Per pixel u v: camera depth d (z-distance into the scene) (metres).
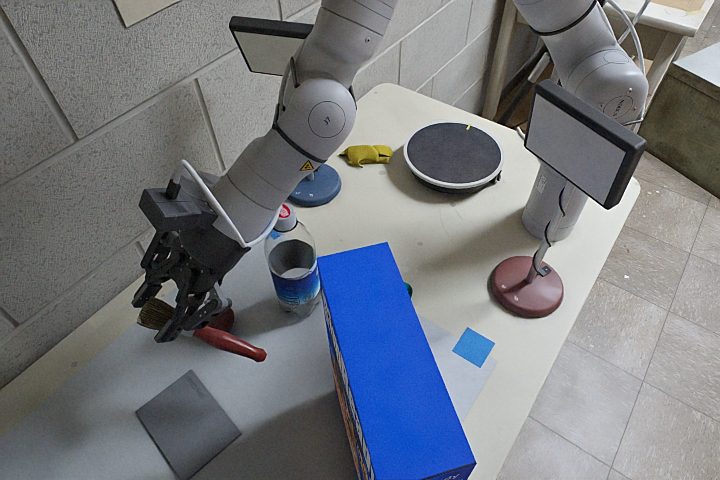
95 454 0.640
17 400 0.689
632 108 0.651
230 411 0.675
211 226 0.523
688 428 1.384
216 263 0.540
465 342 0.739
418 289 0.804
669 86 1.951
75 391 0.696
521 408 0.674
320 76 0.495
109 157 0.694
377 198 0.941
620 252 1.795
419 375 0.380
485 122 1.091
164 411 0.673
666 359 1.520
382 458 0.341
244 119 0.887
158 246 0.589
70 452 0.642
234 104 0.849
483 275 0.821
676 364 1.509
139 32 0.647
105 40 0.614
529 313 0.760
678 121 1.978
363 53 0.477
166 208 0.458
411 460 0.340
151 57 0.678
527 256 0.826
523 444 1.360
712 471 1.310
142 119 0.711
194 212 0.475
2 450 0.642
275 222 0.566
